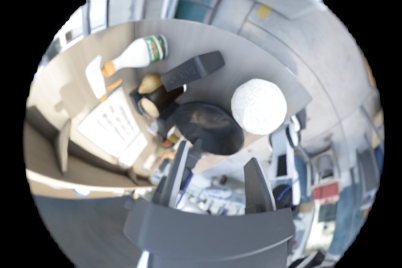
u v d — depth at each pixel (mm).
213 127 387
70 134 139
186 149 83
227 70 204
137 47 133
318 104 572
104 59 146
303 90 137
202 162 763
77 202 185
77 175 129
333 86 325
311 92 558
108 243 156
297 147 1078
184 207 361
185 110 321
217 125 369
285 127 503
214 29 131
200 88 281
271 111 137
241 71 190
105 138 330
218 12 413
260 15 305
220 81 236
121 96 316
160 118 319
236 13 374
